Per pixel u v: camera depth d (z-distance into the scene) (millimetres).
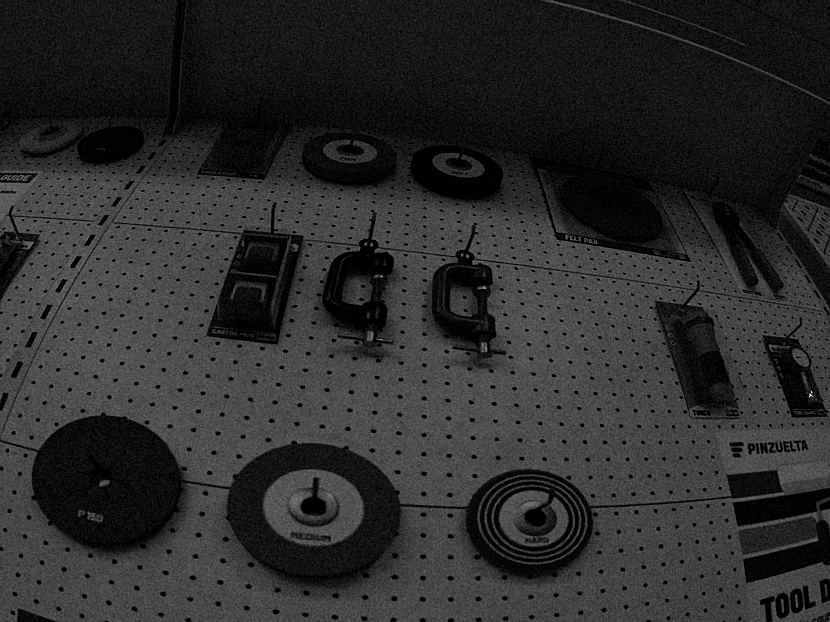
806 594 434
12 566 341
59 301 577
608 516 506
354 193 825
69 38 742
